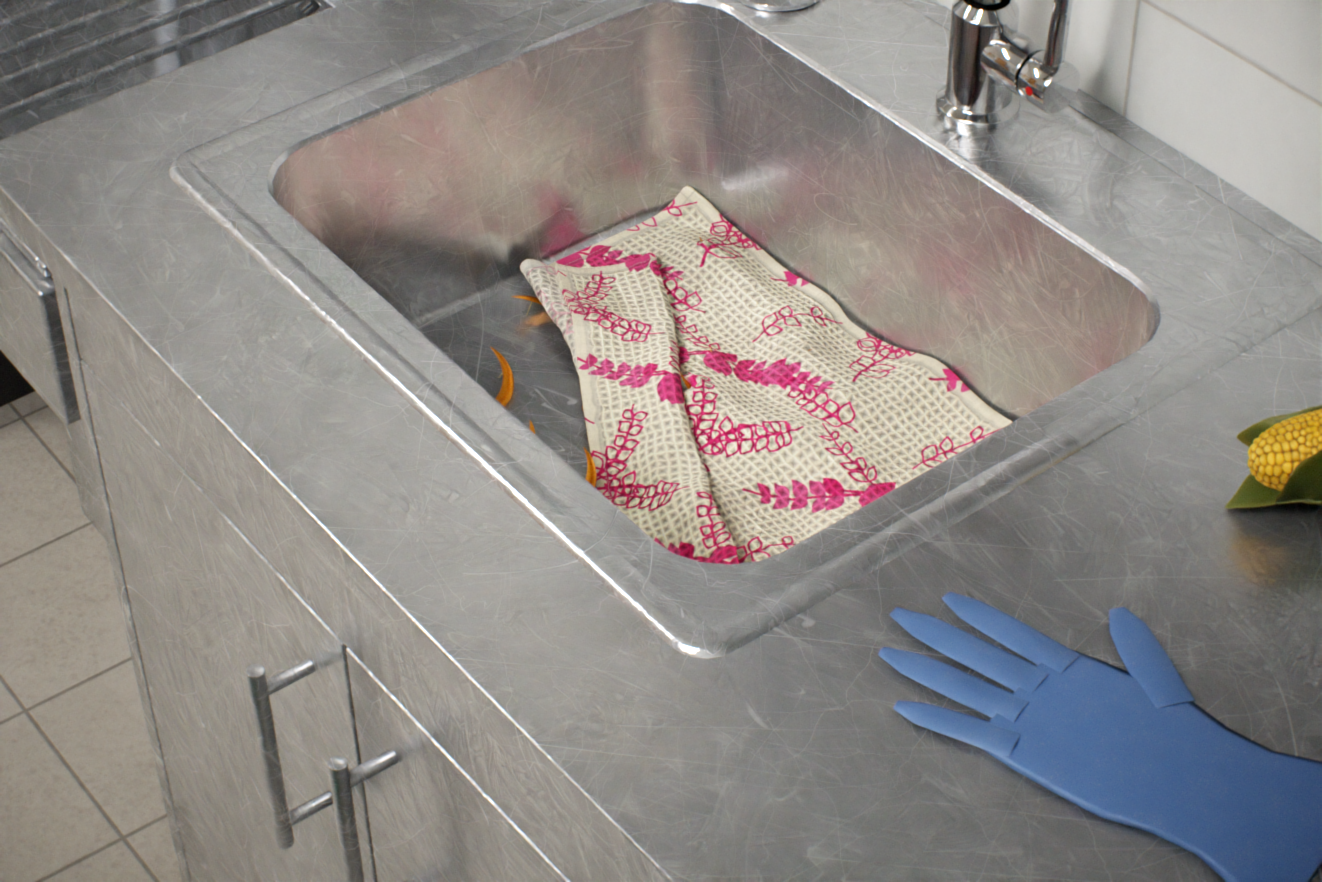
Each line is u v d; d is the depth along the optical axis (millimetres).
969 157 1532
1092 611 1233
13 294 1970
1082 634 1220
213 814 1880
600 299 1683
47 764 2342
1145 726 1165
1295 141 1452
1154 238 1466
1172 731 1162
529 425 1604
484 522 1290
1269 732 1166
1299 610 1229
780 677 1203
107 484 1741
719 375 1618
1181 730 1163
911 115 1568
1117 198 1498
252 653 1620
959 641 1211
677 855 1118
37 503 2628
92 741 2365
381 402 1365
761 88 1671
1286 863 1097
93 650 2460
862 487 1544
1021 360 1548
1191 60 1498
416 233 1648
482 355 1659
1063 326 1504
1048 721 1170
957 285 1574
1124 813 1125
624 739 1173
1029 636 1212
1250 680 1193
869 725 1177
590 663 1212
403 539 1281
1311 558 1258
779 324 1659
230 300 1436
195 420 1389
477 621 1235
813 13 1663
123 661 2448
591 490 1304
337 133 1568
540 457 1325
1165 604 1235
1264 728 1168
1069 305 1492
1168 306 1416
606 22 1665
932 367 1611
